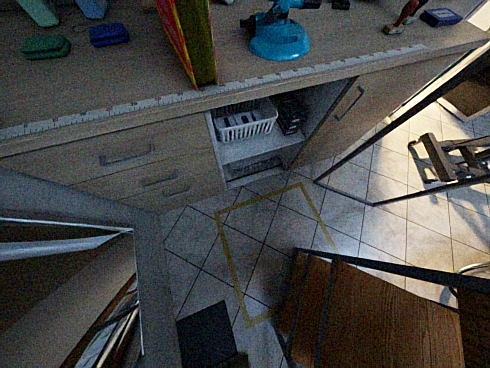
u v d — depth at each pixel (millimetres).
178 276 920
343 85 506
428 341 479
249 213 1085
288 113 689
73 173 406
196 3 216
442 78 1777
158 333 681
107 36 371
